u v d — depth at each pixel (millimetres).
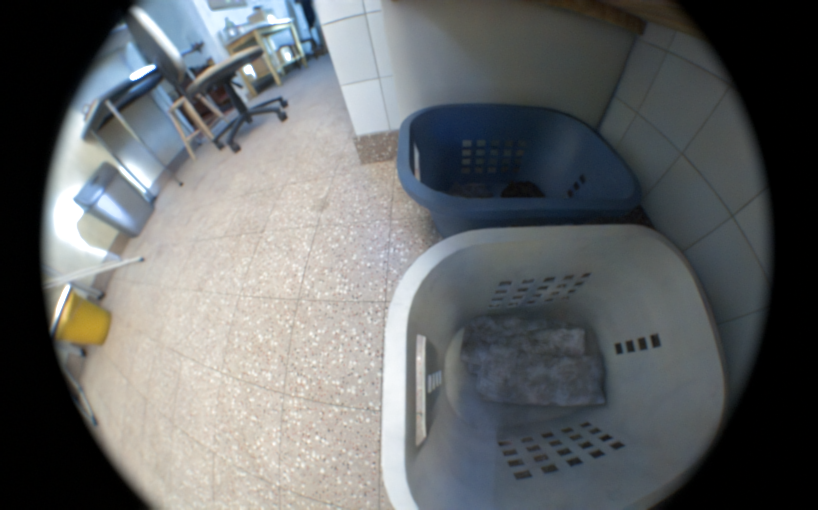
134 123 677
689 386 97
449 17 238
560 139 364
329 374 321
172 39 1328
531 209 211
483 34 258
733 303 97
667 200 230
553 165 407
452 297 248
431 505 94
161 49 322
